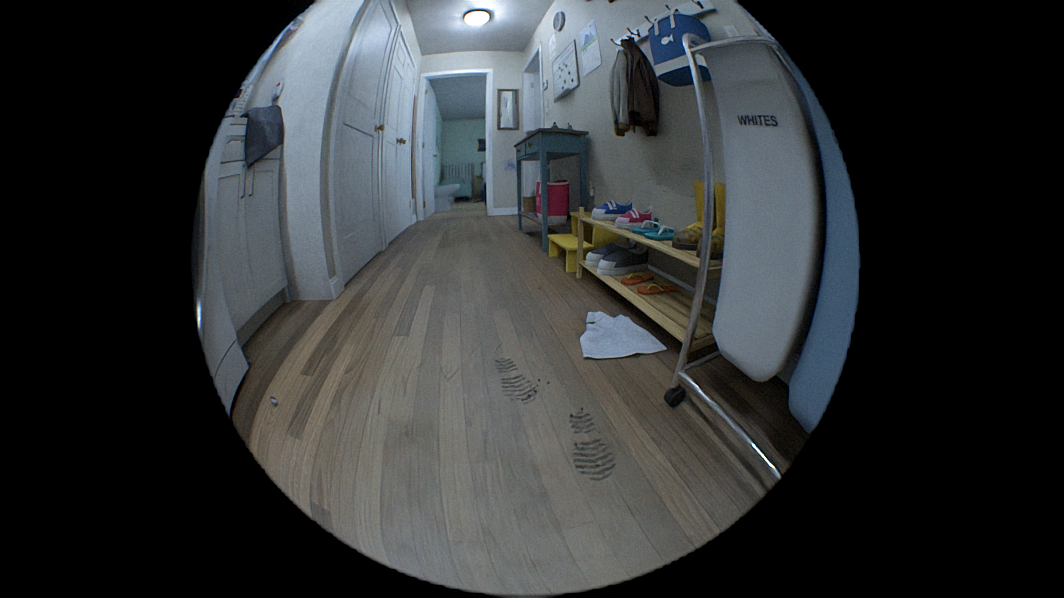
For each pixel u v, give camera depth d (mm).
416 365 691
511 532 242
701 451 344
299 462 238
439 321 946
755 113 243
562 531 240
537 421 514
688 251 676
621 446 421
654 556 112
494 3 1760
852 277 73
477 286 1273
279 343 646
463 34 2457
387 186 2141
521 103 3414
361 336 805
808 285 209
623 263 1120
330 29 630
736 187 339
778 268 263
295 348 651
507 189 3705
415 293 1186
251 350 527
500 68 3202
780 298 257
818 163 168
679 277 1018
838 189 96
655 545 147
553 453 425
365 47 1027
